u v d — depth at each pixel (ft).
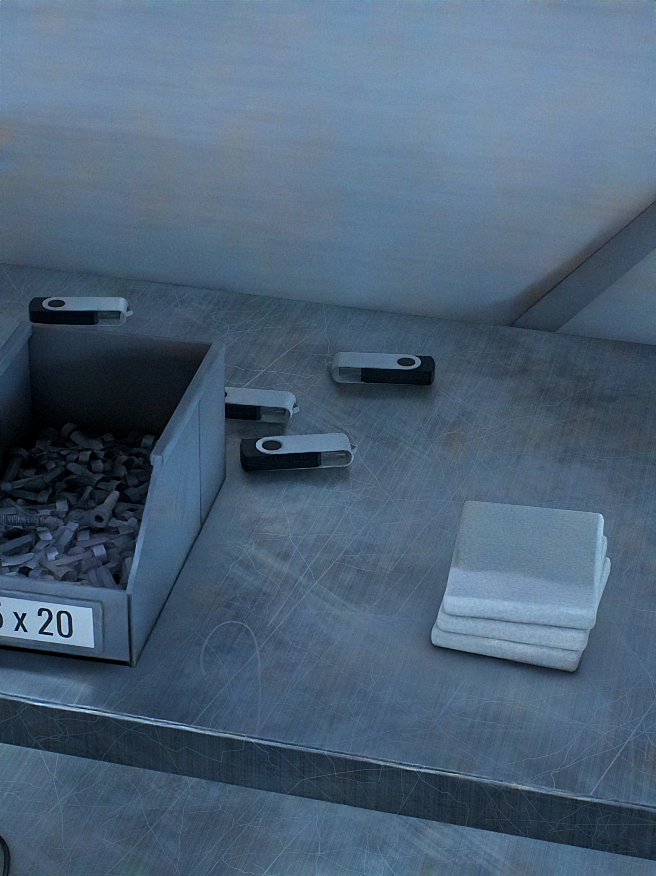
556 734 2.599
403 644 2.771
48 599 2.677
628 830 2.505
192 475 2.925
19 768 4.354
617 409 3.384
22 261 3.901
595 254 3.566
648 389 3.450
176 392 3.089
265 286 3.792
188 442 2.876
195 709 2.633
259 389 3.355
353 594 2.878
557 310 3.638
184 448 2.855
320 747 2.568
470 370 3.501
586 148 3.496
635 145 3.471
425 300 3.720
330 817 4.229
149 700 2.649
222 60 3.589
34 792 4.284
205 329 3.626
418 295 3.719
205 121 3.656
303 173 3.657
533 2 3.393
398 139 3.577
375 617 2.828
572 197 3.547
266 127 3.631
